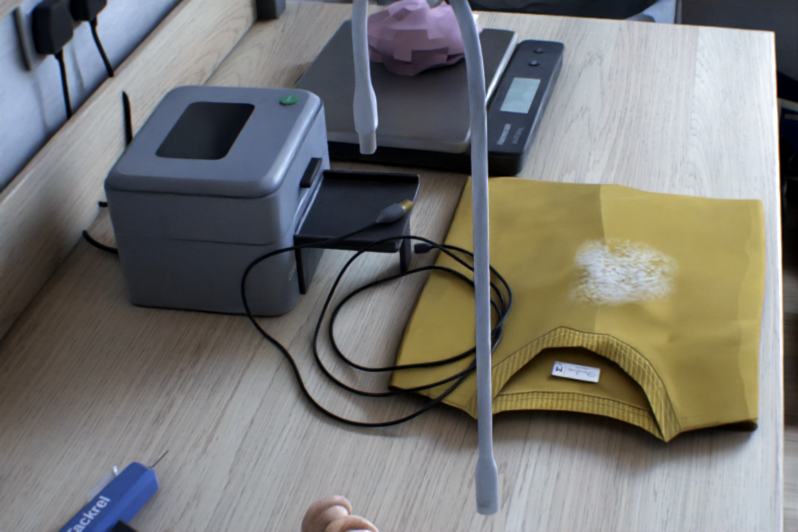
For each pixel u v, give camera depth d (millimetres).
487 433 673
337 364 1081
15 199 1125
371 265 1203
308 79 1444
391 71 1449
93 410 1043
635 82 1501
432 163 1334
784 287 2619
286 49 1621
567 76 1521
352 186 1208
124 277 1154
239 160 1096
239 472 975
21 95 1176
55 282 1202
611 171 1330
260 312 1137
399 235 1134
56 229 1209
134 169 1092
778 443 974
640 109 1443
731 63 1536
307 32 1663
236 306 1138
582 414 1014
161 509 944
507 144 1315
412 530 917
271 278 1113
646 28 1631
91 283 1198
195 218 1085
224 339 1117
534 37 1619
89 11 1232
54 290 1191
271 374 1073
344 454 987
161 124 1160
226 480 968
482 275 609
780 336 1086
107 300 1174
